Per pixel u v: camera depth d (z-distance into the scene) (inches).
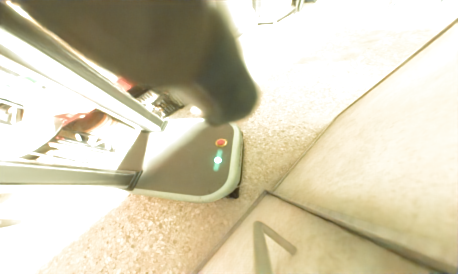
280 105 33.00
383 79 15.23
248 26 62.78
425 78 7.06
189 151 18.45
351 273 2.34
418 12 44.75
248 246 7.84
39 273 22.09
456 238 2.06
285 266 3.88
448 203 2.45
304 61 42.24
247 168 25.05
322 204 5.88
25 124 19.26
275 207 9.50
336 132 14.64
